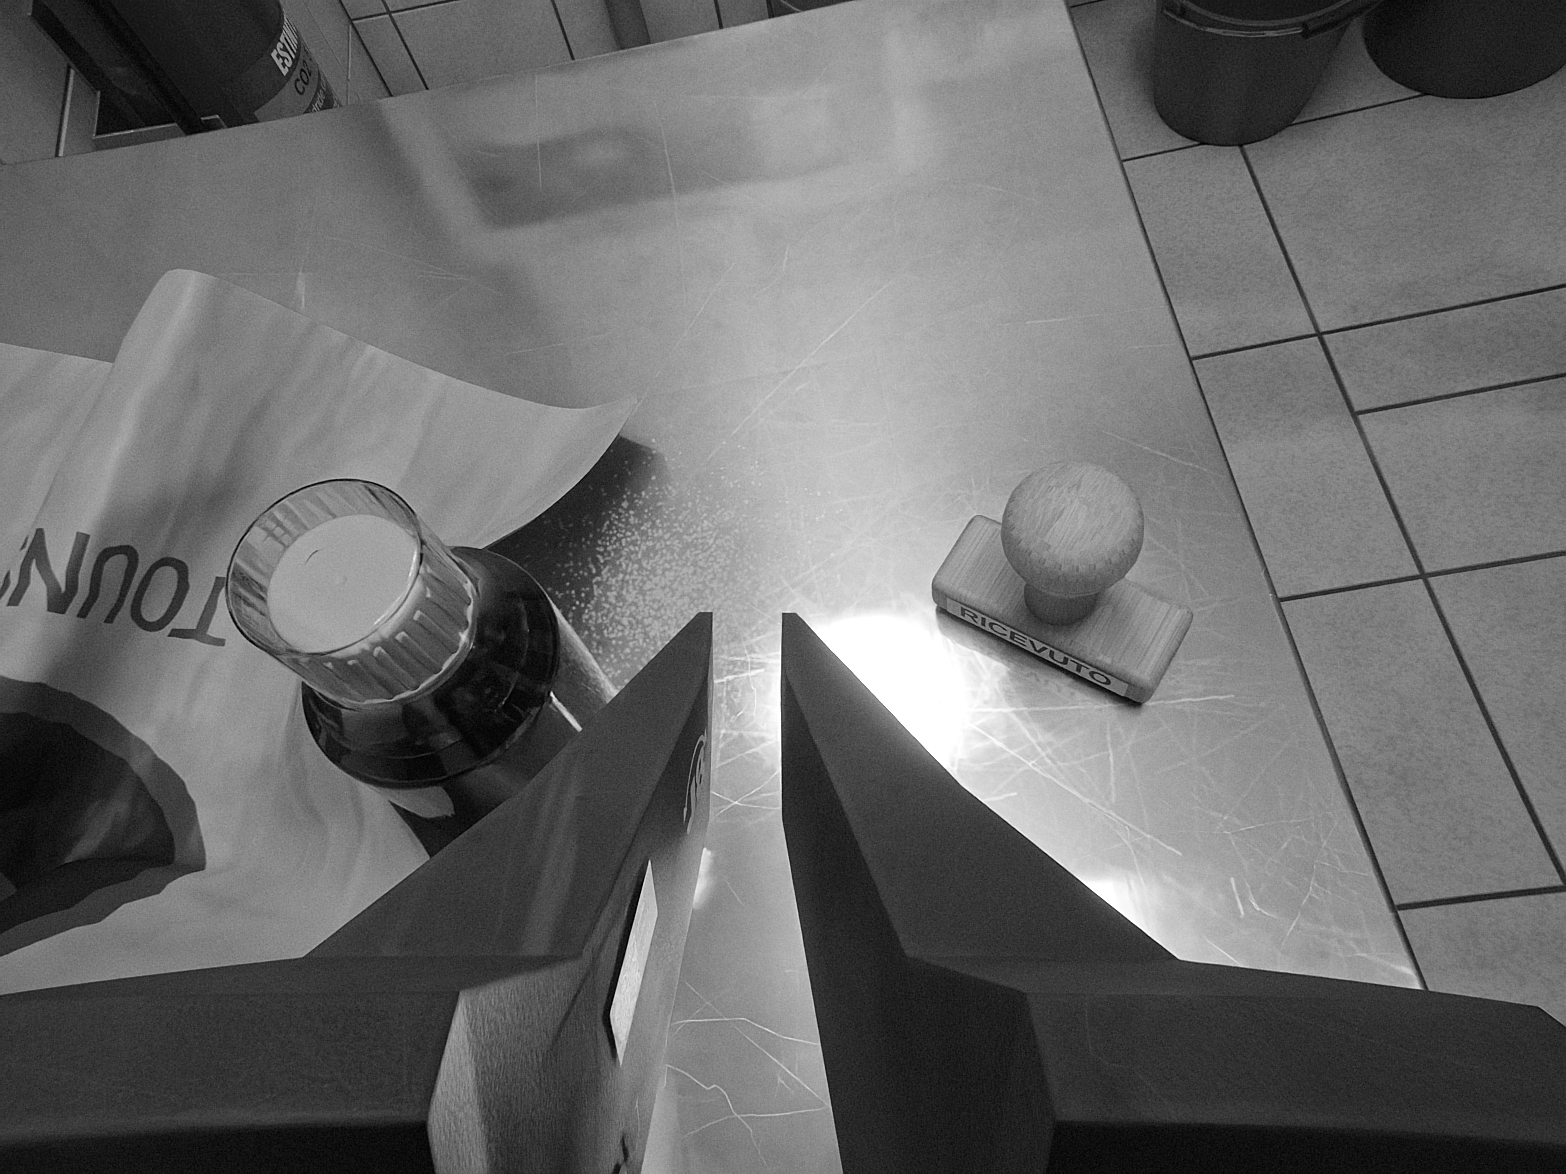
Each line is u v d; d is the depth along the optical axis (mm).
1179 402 344
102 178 449
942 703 313
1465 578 1196
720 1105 278
